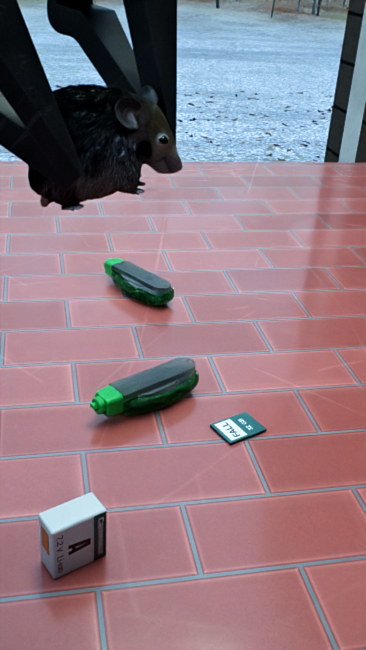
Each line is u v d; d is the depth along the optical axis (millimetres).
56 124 194
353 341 603
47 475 430
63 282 672
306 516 412
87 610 345
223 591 360
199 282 691
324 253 777
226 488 429
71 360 549
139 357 559
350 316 645
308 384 538
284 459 457
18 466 435
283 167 1079
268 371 552
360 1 1610
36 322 599
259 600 356
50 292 652
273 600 357
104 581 361
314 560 382
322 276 721
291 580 369
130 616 343
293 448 468
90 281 678
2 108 199
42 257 722
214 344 584
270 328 615
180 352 569
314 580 370
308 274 724
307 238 815
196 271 714
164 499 417
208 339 591
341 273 731
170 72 228
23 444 455
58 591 354
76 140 211
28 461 440
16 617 339
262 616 348
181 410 498
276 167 1077
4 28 182
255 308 647
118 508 408
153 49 223
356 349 591
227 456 456
